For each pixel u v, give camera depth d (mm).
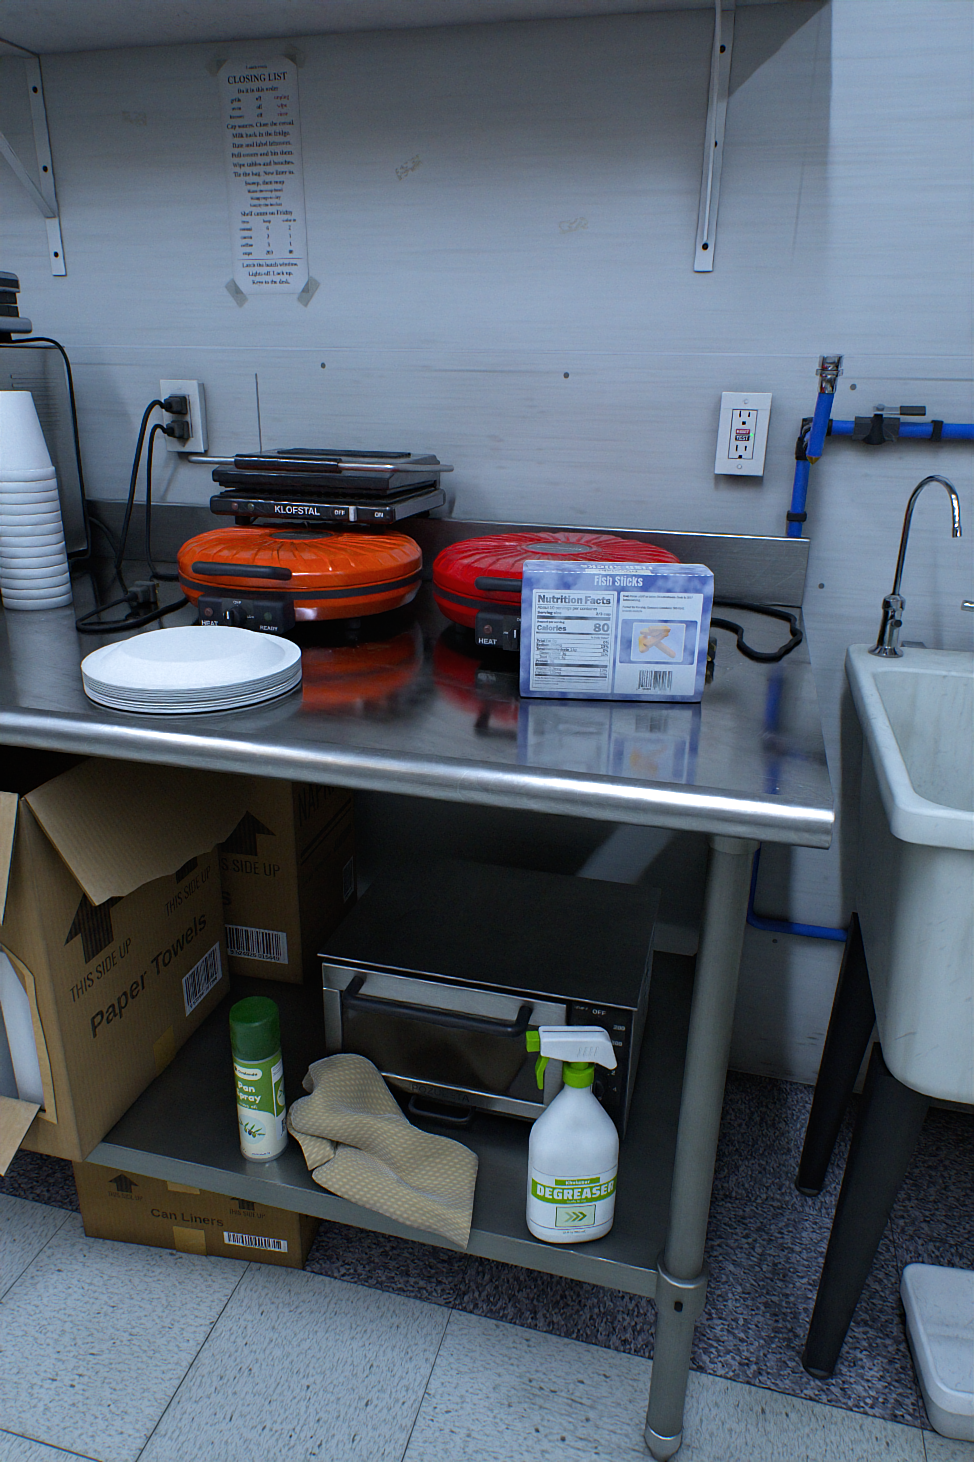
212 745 907
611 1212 1095
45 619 1299
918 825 898
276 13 1316
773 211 1330
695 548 1449
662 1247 1093
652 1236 1107
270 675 999
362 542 1305
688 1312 1052
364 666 1121
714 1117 971
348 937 1269
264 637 1089
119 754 937
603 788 822
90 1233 1442
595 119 1348
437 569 1246
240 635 1080
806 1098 1747
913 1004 1004
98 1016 1192
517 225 1419
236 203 1511
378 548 1276
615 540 1354
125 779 1159
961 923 941
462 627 1261
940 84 1236
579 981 1186
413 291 1488
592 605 984
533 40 1335
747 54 1277
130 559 1699
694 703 1015
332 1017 1254
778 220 1332
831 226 1318
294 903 1490
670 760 866
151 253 1573
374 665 1125
